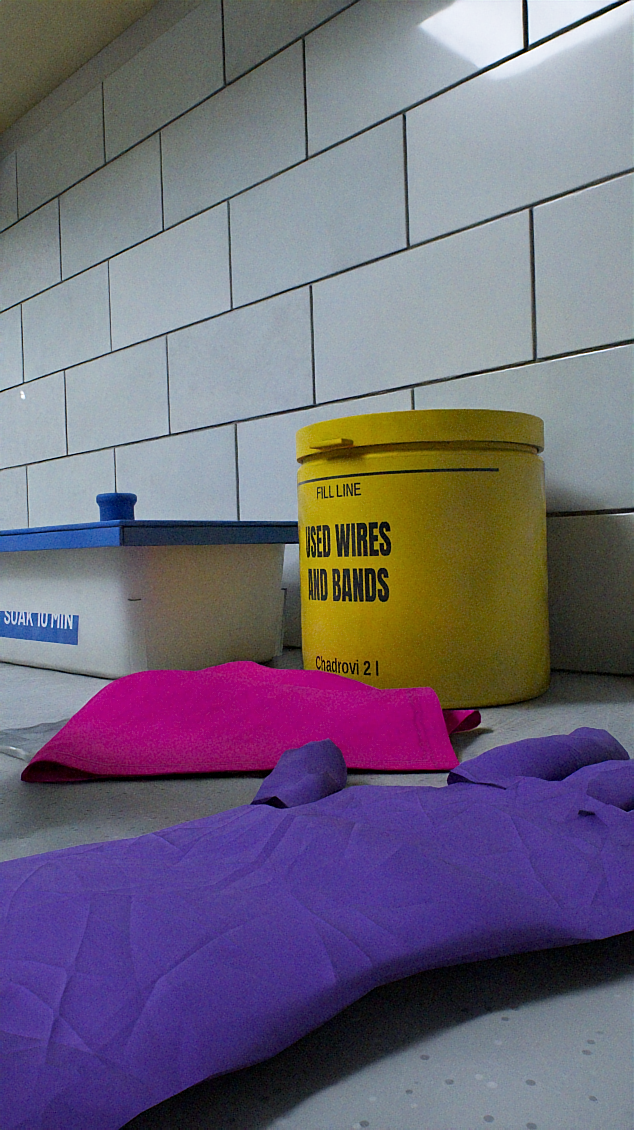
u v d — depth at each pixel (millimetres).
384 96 619
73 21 852
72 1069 116
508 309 551
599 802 221
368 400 639
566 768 260
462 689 414
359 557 424
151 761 318
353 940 146
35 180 994
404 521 415
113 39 884
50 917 154
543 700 436
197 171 778
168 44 803
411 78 601
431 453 413
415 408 608
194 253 784
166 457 824
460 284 577
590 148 508
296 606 701
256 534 572
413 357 607
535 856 184
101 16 846
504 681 421
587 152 510
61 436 968
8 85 963
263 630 604
